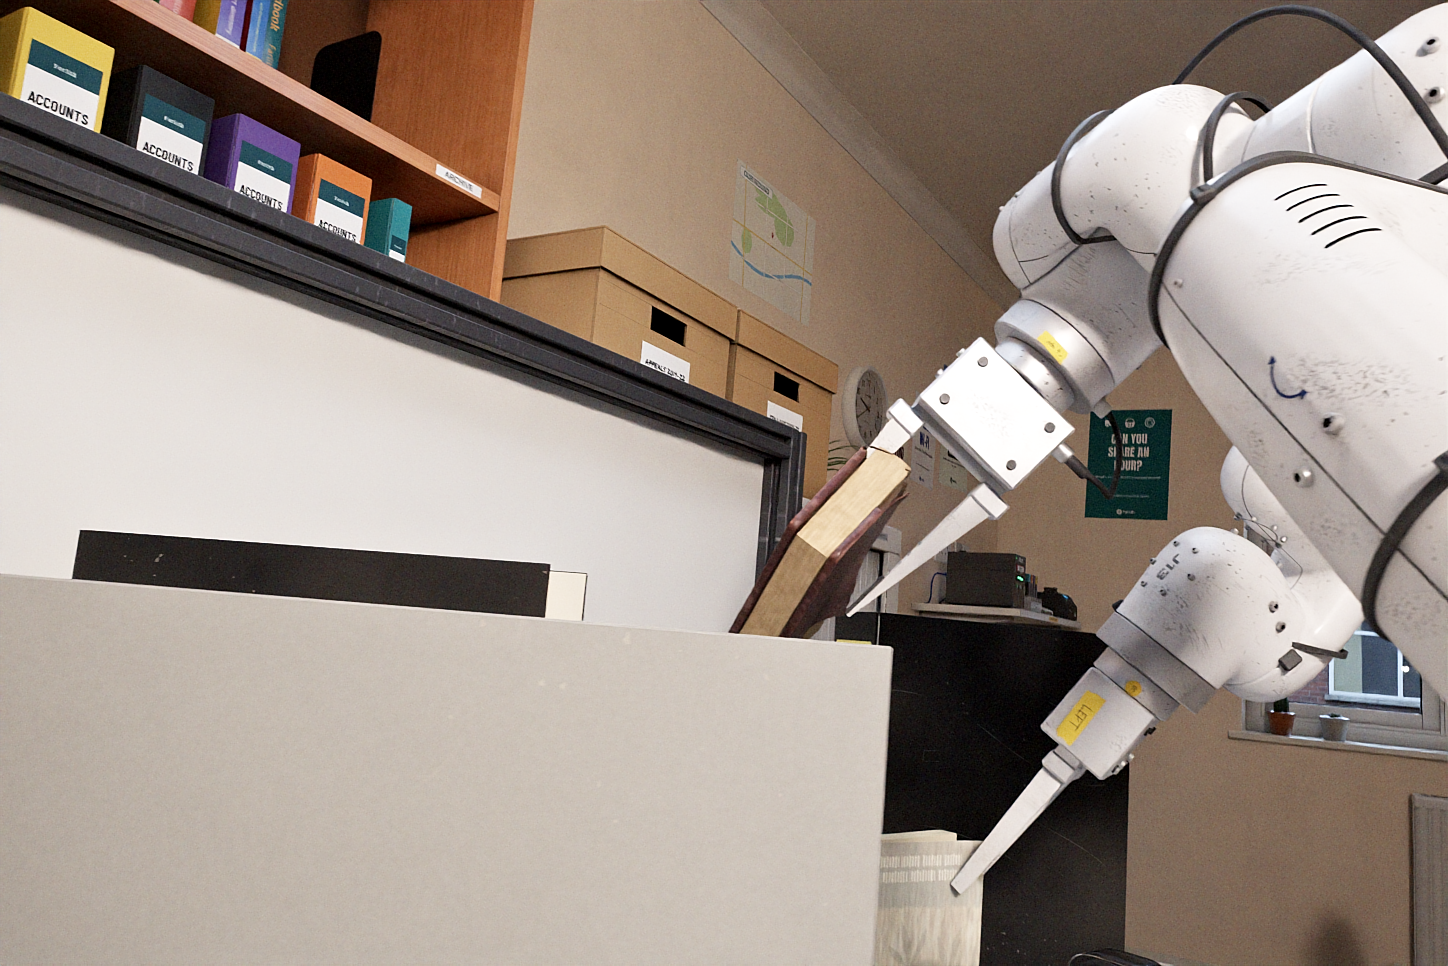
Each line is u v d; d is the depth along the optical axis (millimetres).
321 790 301
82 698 308
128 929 298
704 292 1558
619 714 301
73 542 668
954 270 3862
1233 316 341
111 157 651
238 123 1072
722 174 2489
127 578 616
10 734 308
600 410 1103
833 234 2998
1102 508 4087
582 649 304
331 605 309
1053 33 2534
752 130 2610
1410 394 277
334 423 831
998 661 969
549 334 980
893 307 3370
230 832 301
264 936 296
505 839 297
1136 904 3801
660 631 304
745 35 2563
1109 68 2663
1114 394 4136
